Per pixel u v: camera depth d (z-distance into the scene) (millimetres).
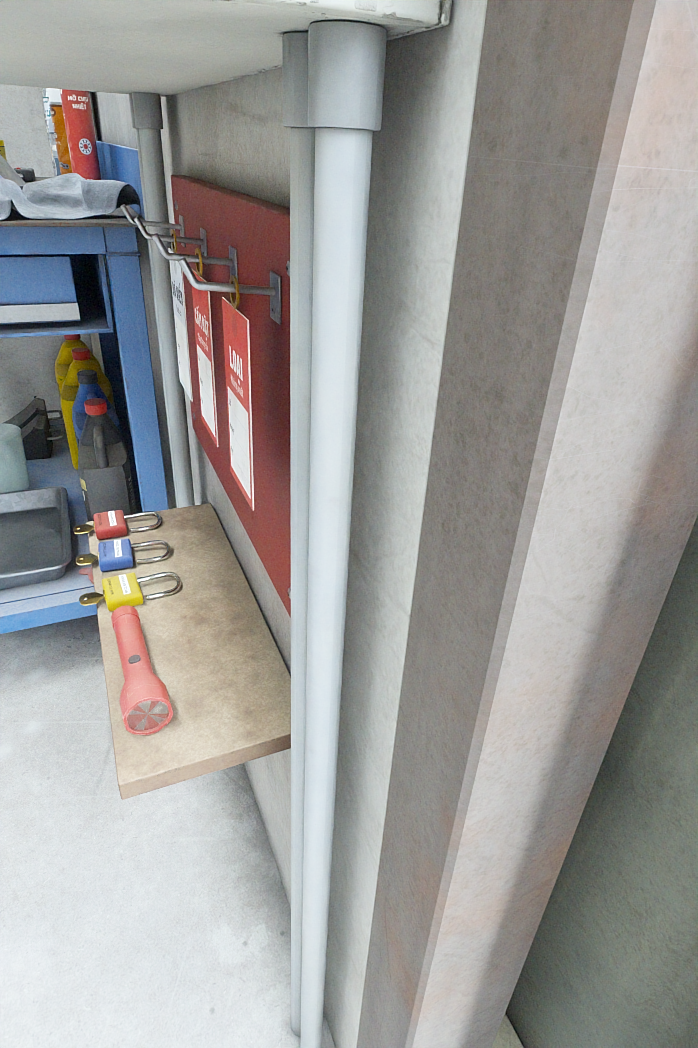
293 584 426
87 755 1118
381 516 379
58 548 1333
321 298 296
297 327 334
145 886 928
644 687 473
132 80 565
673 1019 520
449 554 306
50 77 583
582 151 190
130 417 1055
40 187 963
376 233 325
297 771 521
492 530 268
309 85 256
